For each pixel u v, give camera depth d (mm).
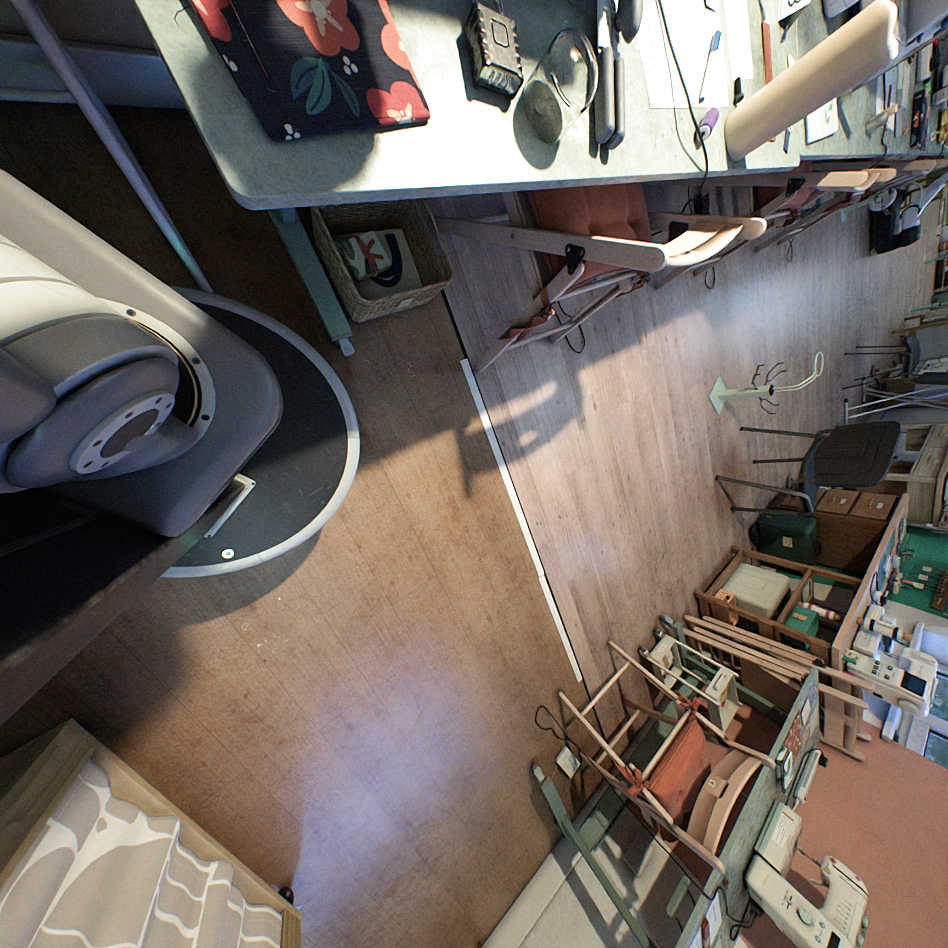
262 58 270
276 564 944
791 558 2691
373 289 956
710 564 2441
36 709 727
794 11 718
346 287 852
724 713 1797
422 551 1185
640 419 1798
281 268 880
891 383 4566
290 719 1007
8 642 149
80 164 682
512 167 417
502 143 406
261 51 269
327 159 311
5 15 536
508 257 1250
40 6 540
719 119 652
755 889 1208
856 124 1075
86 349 162
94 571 218
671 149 582
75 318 166
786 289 2665
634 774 1321
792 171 1284
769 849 1271
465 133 380
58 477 184
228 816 945
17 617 161
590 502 1647
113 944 584
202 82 261
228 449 314
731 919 1239
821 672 1814
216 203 798
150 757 839
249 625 925
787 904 1152
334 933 1155
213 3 254
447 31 358
